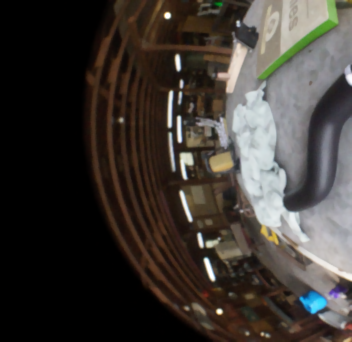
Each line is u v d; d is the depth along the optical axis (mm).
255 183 396
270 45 348
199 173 6089
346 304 1186
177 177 4906
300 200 245
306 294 1532
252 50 525
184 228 2828
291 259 1543
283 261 2246
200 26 3122
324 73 268
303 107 305
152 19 1096
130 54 669
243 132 445
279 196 323
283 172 340
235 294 1809
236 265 3456
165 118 3906
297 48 299
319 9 235
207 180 4013
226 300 1358
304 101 303
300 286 1977
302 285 1909
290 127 334
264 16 402
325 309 1526
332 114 198
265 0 422
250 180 408
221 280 2215
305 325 1267
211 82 7374
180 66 4452
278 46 319
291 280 2207
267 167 337
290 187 344
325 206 270
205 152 6671
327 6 227
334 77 254
